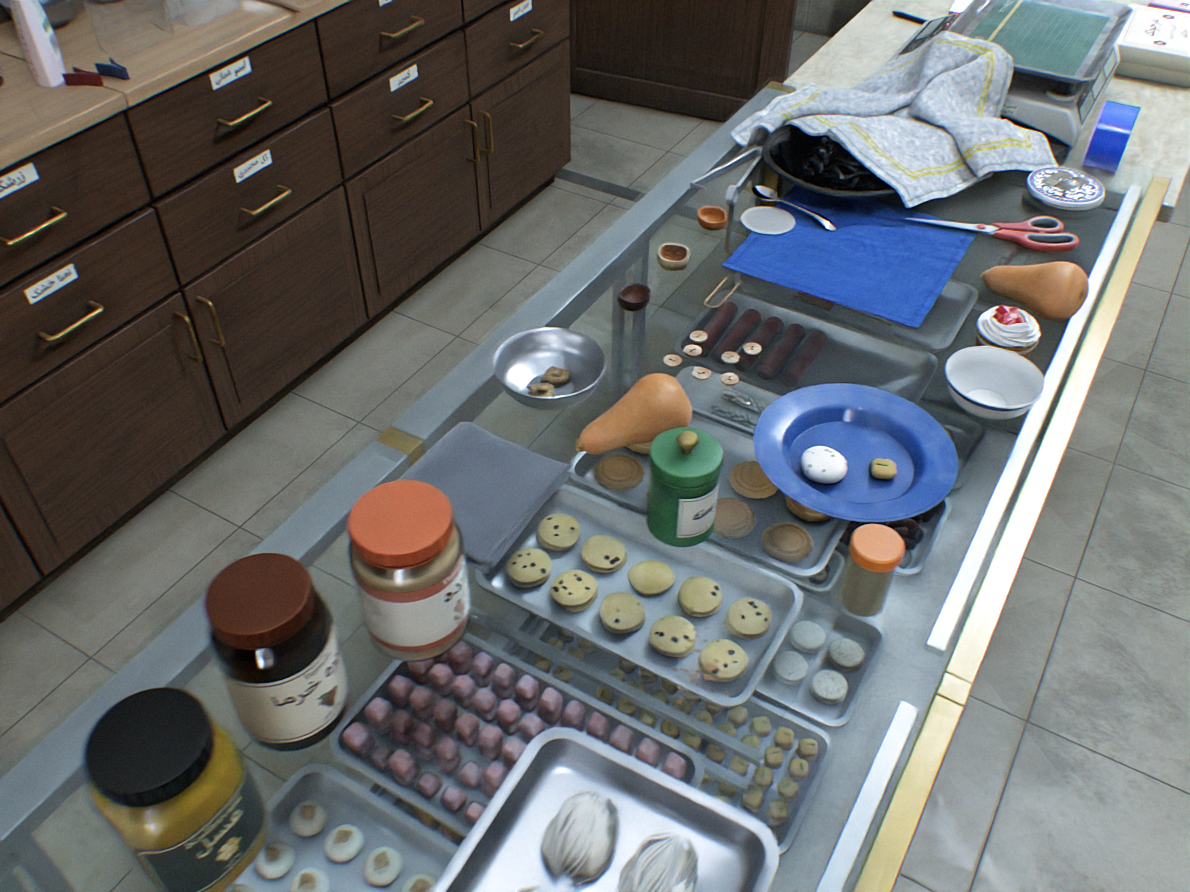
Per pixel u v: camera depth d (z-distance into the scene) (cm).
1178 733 192.3
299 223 234.7
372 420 254.9
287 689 75.3
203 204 208.9
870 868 78.2
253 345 235.3
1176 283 298.1
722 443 145.7
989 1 176.4
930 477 101.2
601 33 367.9
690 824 76.8
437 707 110.5
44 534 203.9
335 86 229.1
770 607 125.5
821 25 425.0
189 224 207.6
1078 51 161.3
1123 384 265.3
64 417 197.6
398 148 256.7
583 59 377.9
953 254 132.9
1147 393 262.8
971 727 193.2
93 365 199.6
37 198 177.2
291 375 251.0
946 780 185.4
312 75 222.0
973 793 183.6
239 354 232.4
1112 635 208.4
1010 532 99.5
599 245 138.8
